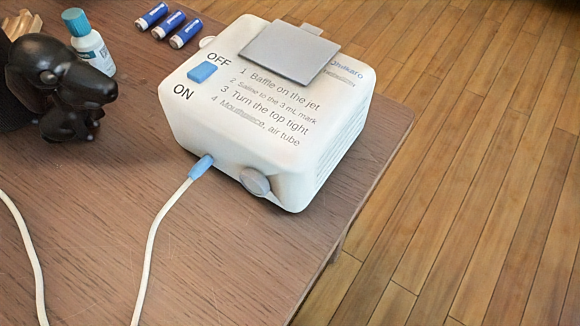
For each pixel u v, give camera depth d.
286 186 0.295
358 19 1.178
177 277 0.312
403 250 0.762
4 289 0.306
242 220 0.340
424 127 0.939
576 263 0.748
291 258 0.321
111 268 0.316
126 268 0.316
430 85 1.020
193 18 0.503
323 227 0.337
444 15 1.190
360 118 0.346
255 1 1.229
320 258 0.321
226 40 0.340
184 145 0.360
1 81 0.351
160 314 0.296
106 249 0.325
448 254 0.758
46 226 0.337
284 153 0.274
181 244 0.328
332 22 1.169
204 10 1.201
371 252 0.759
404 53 1.091
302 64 0.319
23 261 0.319
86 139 0.383
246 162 0.306
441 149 0.902
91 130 0.397
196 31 0.479
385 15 1.189
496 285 0.724
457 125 0.943
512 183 0.850
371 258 0.753
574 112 0.967
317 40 0.336
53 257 0.321
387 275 0.734
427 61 1.072
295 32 0.342
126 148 0.384
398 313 0.695
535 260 0.751
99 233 0.333
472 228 0.789
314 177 0.303
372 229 0.787
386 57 1.081
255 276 0.312
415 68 1.056
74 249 0.325
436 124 0.944
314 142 0.280
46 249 0.325
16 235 0.332
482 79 1.033
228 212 0.345
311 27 0.347
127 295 0.304
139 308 0.294
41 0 0.524
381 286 0.722
